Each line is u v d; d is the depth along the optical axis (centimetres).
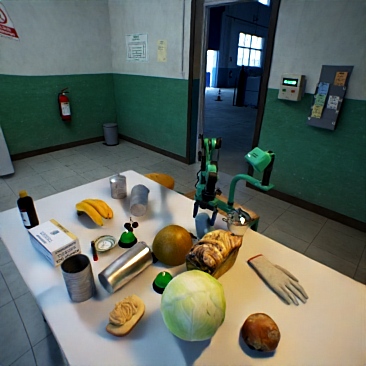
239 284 81.1
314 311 72.0
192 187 307.0
